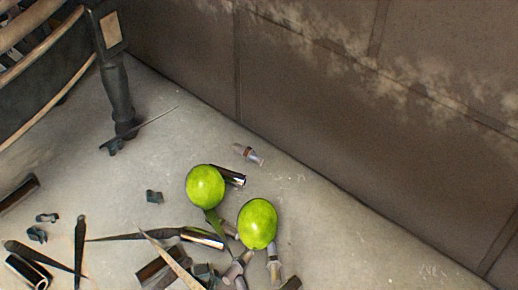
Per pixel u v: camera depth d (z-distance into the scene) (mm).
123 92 637
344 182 625
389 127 519
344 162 603
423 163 514
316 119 594
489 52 397
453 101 450
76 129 711
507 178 453
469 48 407
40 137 698
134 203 619
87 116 731
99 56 577
